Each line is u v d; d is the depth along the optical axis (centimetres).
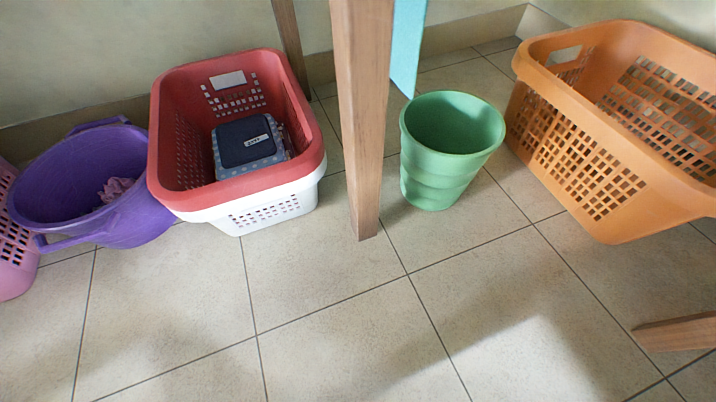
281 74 62.3
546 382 42.7
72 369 46.2
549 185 61.0
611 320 47.2
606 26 59.8
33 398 44.1
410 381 43.5
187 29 64.7
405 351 45.8
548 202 60.7
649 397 41.2
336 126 77.0
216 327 49.0
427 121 56.8
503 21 94.3
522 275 52.1
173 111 57.0
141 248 58.2
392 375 44.0
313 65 82.1
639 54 60.3
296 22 65.4
